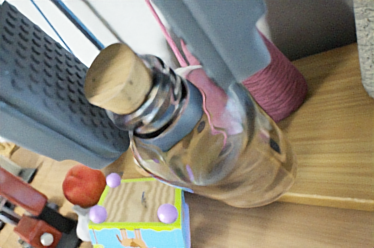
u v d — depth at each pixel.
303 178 0.237
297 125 0.271
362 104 0.240
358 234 0.204
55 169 0.740
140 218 0.258
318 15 0.295
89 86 0.062
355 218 0.211
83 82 0.081
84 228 0.398
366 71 0.221
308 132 0.259
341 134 0.237
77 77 0.081
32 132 0.061
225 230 0.278
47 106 0.060
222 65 0.053
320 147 0.243
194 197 0.333
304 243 0.224
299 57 0.341
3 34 0.062
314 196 0.224
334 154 0.231
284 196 0.244
